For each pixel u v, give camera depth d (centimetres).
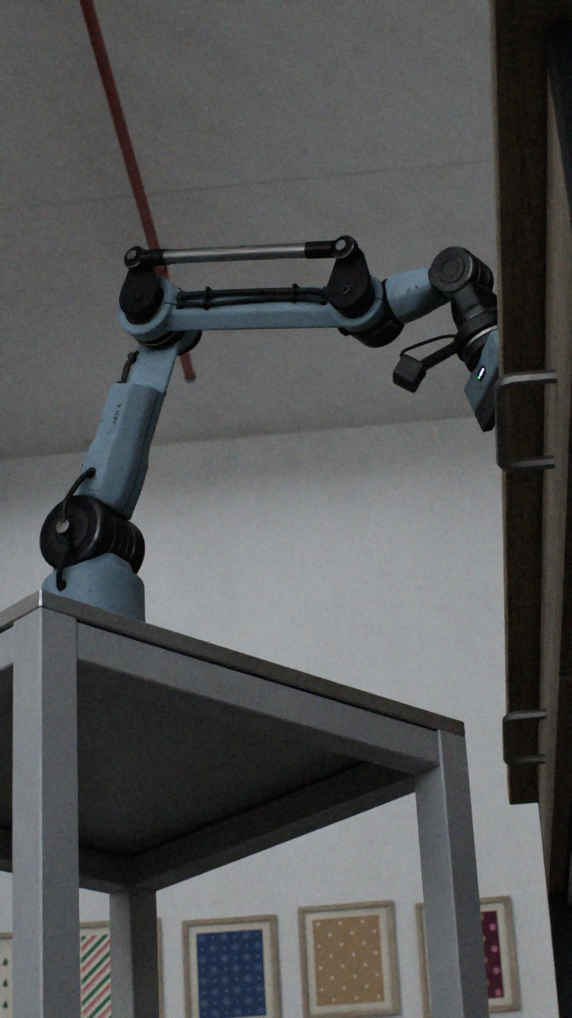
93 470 206.1
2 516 835.1
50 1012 151.5
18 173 675.9
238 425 831.4
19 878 157.6
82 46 621.0
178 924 752.6
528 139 125.4
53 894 155.9
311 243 199.0
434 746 193.0
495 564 804.3
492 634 791.4
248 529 821.6
